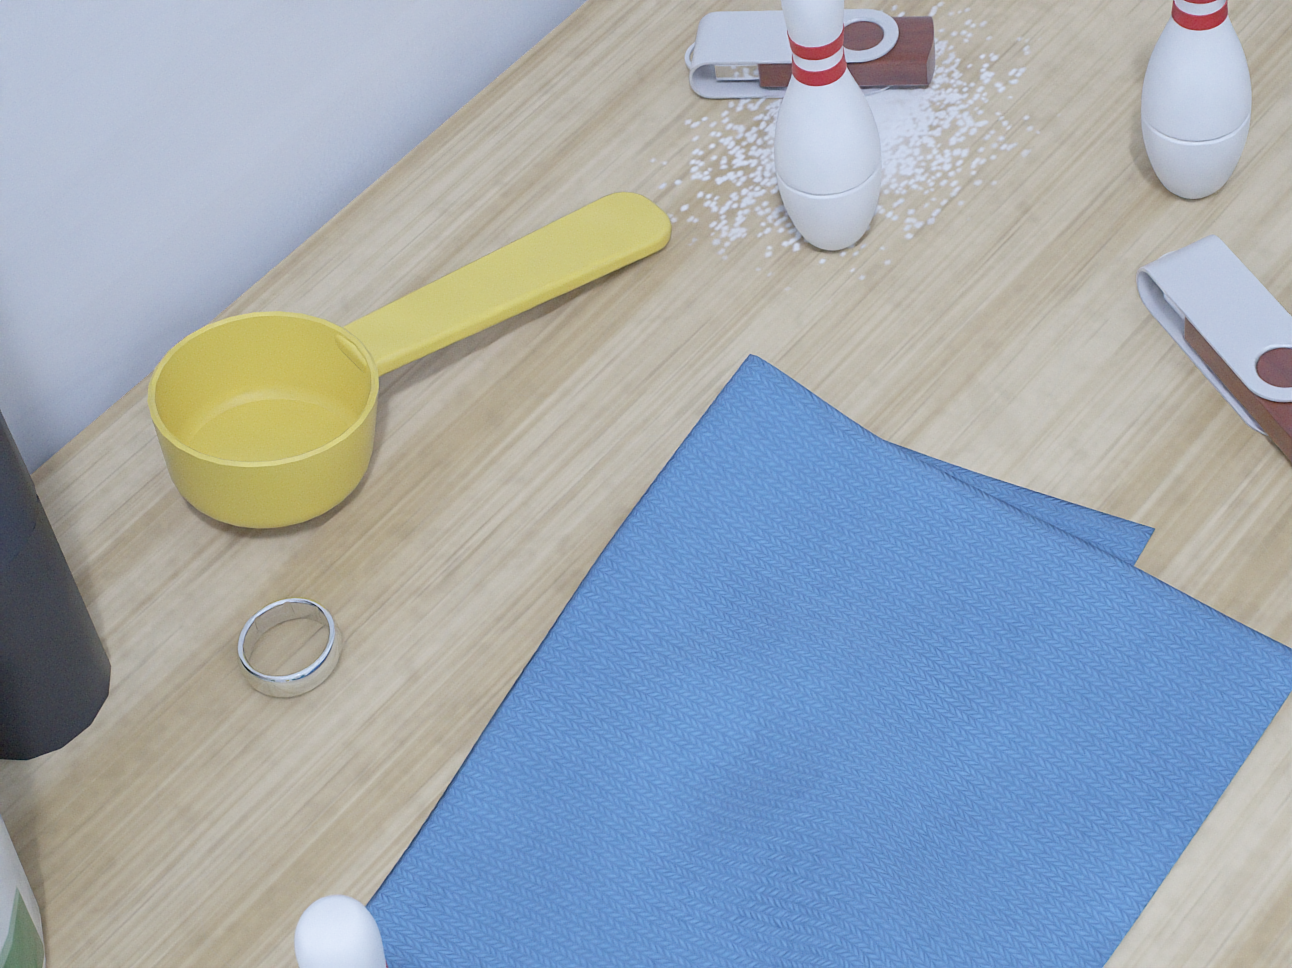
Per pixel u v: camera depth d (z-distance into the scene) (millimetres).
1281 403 518
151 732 516
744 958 454
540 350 572
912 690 490
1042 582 505
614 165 610
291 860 490
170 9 561
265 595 536
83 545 553
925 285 568
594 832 478
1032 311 558
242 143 595
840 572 514
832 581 513
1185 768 474
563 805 483
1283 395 517
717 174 603
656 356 566
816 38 536
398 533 542
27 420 578
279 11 587
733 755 486
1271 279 555
